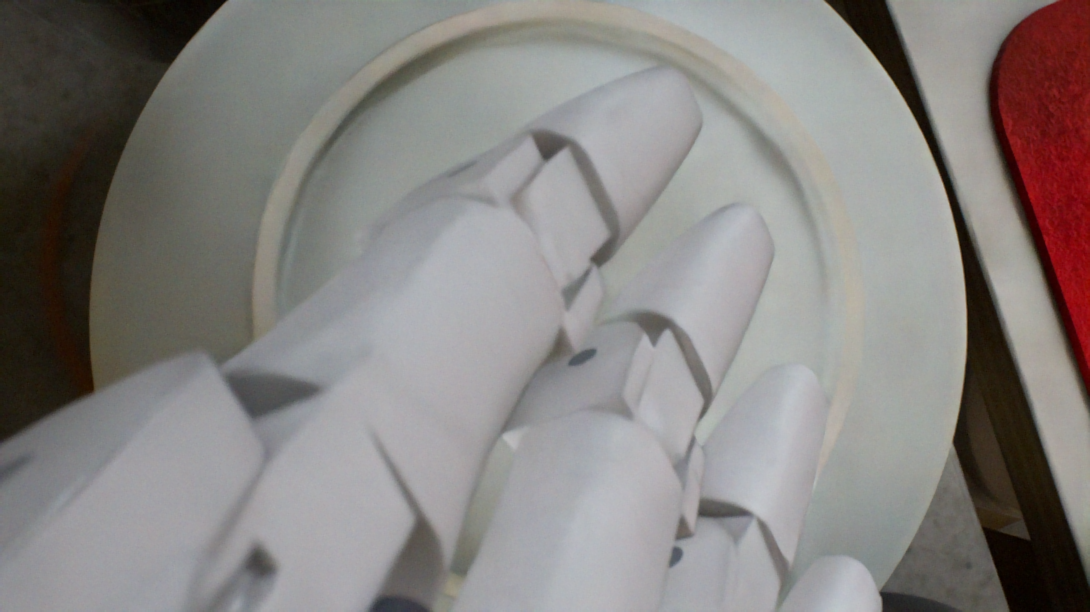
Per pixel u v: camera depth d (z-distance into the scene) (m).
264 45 0.139
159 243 0.135
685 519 0.067
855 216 0.145
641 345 0.071
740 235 0.095
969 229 0.195
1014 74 0.196
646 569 0.055
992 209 0.196
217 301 0.131
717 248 0.091
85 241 0.183
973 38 0.199
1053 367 0.195
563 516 0.053
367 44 0.137
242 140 0.135
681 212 0.138
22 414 0.179
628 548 0.054
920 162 0.157
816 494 0.140
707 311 0.082
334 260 0.131
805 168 0.139
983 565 0.203
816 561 0.099
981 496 0.403
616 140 0.074
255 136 0.135
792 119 0.139
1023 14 0.201
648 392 0.071
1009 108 0.195
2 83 0.184
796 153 0.139
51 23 0.183
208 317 0.132
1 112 0.183
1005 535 0.377
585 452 0.059
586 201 0.070
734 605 0.070
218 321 0.131
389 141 0.134
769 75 0.145
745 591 0.074
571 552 0.050
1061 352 0.195
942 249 0.155
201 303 0.132
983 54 0.199
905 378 0.147
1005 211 0.196
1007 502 0.388
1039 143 0.195
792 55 0.149
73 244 0.183
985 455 0.389
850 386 0.136
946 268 0.155
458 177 0.061
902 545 0.153
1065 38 0.198
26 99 0.184
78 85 0.186
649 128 0.080
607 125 0.074
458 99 0.135
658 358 0.076
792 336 0.139
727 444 0.089
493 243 0.052
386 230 0.055
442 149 0.134
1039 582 0.323
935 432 0.152
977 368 0.208
